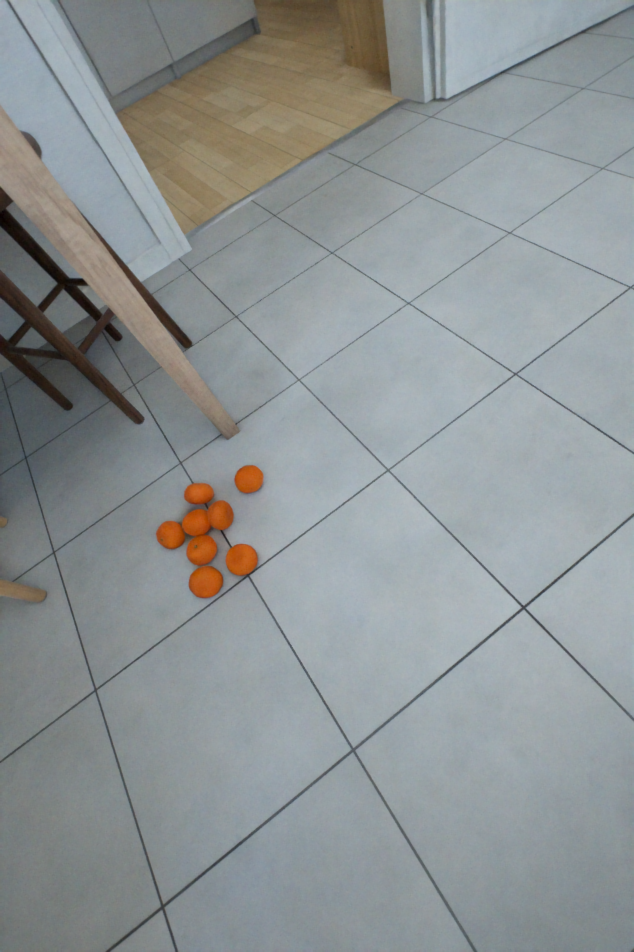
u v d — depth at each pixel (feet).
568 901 1.416
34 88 2.783
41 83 2.786
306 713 1.885
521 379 2.455
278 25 6.818
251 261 3.690
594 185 3.116
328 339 2.993
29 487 2.996
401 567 2.097
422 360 2.698
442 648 1.881
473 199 3.374
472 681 1.793
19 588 2.363
